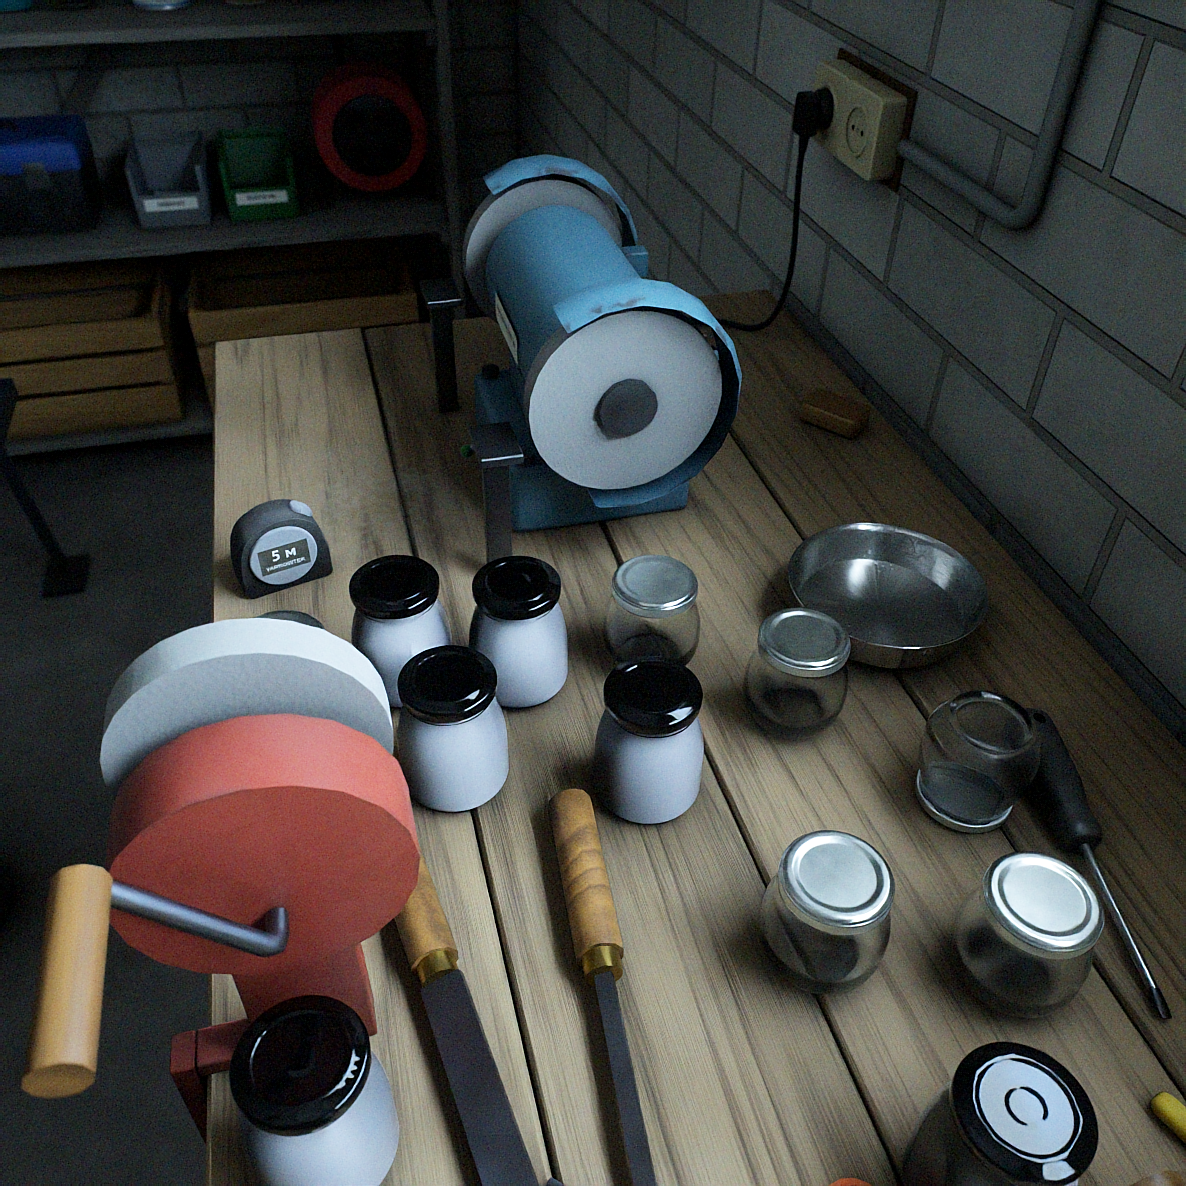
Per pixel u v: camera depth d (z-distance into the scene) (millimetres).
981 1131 449
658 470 839
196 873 439
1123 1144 537
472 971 603
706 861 663
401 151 2321
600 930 594
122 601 2175
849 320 1157
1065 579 870
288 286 2705
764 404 1095
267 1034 475
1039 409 869
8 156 2119
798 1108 548
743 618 839
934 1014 589
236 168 2443
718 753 731
